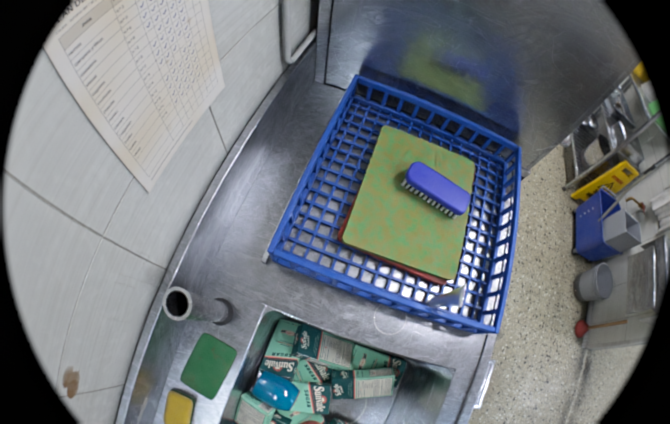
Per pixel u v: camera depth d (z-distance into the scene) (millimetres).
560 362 1366
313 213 677
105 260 290
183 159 410
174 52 283
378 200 659
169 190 401
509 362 1365
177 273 458
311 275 596
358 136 757
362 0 540
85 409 246
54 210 188
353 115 779
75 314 239
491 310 571
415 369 770
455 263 621
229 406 538
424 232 641
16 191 134
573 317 1489
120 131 254
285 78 630
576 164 1735
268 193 685
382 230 634
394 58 661
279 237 551
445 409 532
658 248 822
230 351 539
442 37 553
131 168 295
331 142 729
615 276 1363
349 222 633
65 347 218
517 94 591
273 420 668
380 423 757
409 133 776
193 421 469
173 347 508
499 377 1329
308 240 653
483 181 760
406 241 630
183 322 534
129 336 374
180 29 270
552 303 1518
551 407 1242
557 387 1297
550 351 1395
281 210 673
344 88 820
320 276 605
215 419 480
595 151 1581
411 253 621
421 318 611
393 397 794
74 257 230
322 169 715
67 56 142
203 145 454
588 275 1441
